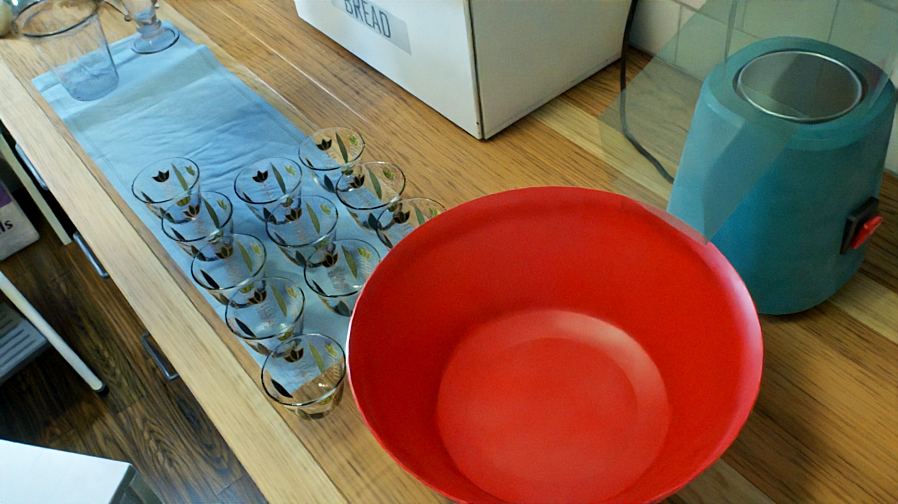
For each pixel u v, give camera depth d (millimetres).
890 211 718
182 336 704
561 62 850
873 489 547
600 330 637
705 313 568
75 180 871
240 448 621
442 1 746
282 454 613
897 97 565
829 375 611
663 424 573
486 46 765
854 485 550
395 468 595
